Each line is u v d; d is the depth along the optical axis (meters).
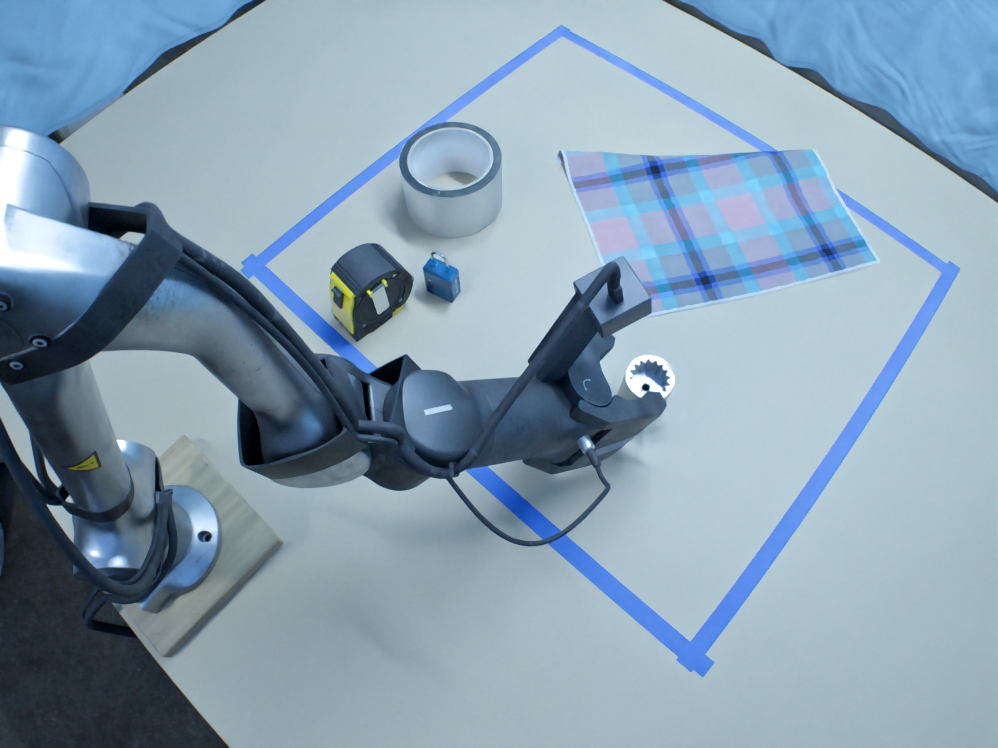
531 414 0.493
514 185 0.799
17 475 0.269
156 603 0.561
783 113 0.859
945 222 0.784
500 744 0.544
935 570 0.602
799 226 0.775
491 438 0.468
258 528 0.607
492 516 0.630
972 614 0.581
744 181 0.797
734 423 0.670
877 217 0.785
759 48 0.957
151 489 0.515
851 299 0.733
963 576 0.598
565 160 0.805
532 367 0.431
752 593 0.598
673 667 0.571
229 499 0.618
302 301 0.731
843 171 0.816
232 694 0.558
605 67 0.892
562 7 0.951
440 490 0.641
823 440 0.661
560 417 0.512
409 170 0.718
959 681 0.555
